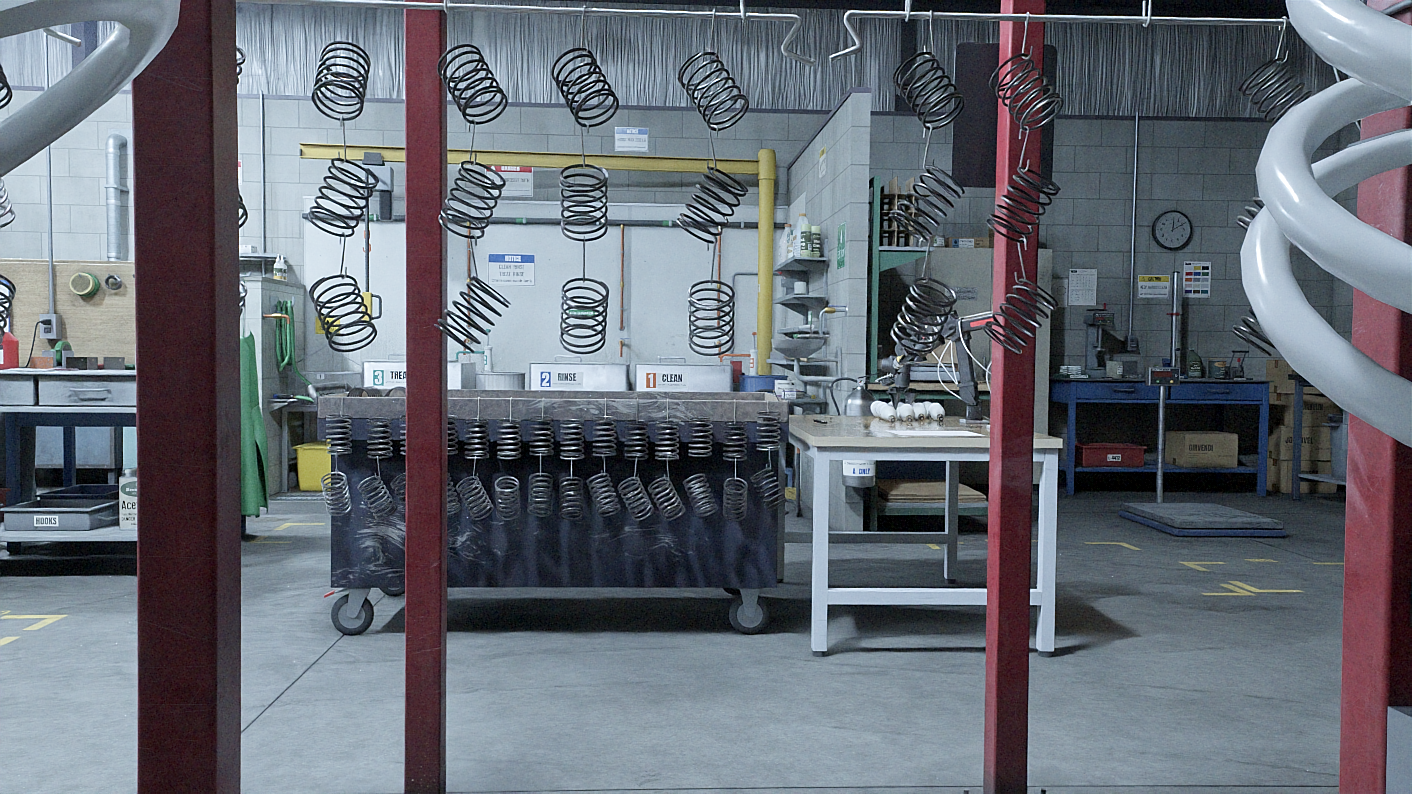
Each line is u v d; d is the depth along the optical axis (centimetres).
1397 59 9.7
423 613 238.9
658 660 370.8
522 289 853.8
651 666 363.7
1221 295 886.6
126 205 834.7
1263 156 12.9
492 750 286.9
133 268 542.4
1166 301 884.2
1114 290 881.4
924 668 365.5
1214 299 886.4
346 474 392.7
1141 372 885.5
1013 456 245.1
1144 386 815.1
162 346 110.8
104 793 259.3
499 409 388.0
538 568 397.1
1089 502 782.8
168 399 111.0
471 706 321.8
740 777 270.4
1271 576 528.6
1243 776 277.0
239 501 118.3
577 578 397.8
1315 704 335.5
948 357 655.2
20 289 539.8
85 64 11.9
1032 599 379.8
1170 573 531.6
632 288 858.7
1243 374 827.5
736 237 861.8
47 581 488.4
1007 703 247.3
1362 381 11.3
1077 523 684.5
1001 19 191.2
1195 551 592.6
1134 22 192.6
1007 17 191.0
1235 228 885.0
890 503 622.9
